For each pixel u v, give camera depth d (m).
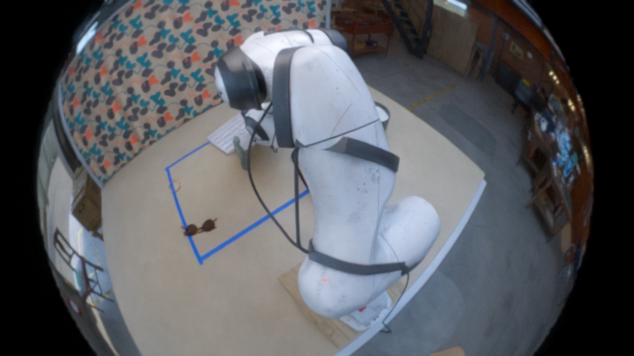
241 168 0.853
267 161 0.875
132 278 0.534
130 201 0.738
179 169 0.849
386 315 0.540
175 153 0.908
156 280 0.555
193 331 0.472
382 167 0.225
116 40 0.380
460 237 1.578
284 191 0.793
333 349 0.479
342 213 0.233
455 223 0.713
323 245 0.254
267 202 0.765
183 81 0.884
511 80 3.606
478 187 0.815
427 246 0.283
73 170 1.764
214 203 0.756
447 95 3.019
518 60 3.068
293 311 0.551
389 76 3.187
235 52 0.231
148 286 0.533
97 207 1.113
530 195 1.824
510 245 1.459
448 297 1.277
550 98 2.324
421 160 0.896
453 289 1.310
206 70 0.934
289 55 0.197
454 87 3.281
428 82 3.225
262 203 0.293
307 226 0.715
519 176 2.021
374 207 0.228
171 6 0.506
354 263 0.233
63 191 1.654
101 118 0.587
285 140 0.237
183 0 0.527
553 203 1.487
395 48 4.250
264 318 0.533
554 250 1.205
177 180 0.806
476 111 2.846
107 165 0.767
